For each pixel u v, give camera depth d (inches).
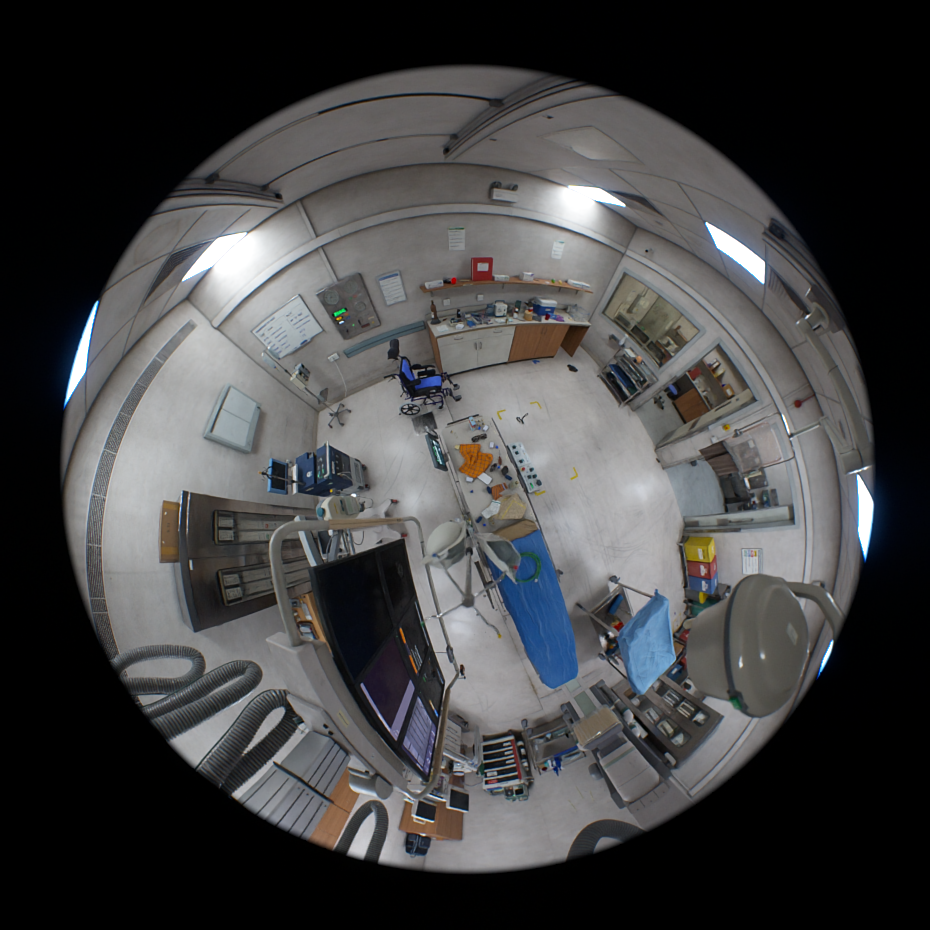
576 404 100.44
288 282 25.22
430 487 85.93
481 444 58.16
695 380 72.02
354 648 12.21
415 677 18.90
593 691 25.49
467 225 31.48
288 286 26.68
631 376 80.98
